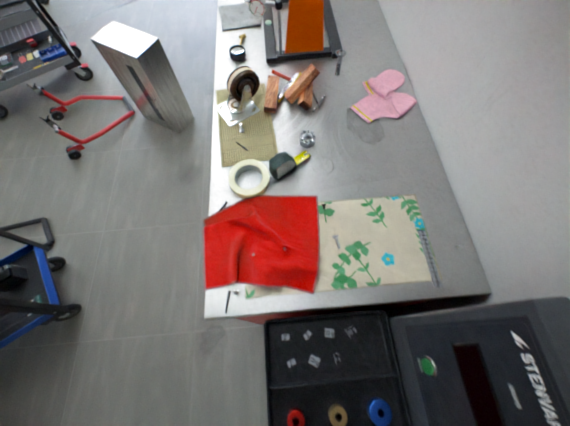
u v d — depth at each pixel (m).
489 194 0.633
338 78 0.957
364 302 0.639
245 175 0.795
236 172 0.772
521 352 0.372
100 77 2.258
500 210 0.605
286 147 0.835
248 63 1.000
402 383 0.613
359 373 0.642
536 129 0.506
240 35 1.045
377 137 0.843
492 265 0.641
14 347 1.407
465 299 0.750
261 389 1.306
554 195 0.483
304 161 0.811
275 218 0.732
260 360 1.358
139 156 1.906
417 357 0.546
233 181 0.758
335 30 1.033
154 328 1.431
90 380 1.337
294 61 0.999
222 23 1.094
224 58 1.015
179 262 1.578
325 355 0.659
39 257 1.368
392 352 0.631
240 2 1.166
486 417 0.409
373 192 0.762
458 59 0.699
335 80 0.953
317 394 0.626
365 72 0.966
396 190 0.763
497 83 0.584
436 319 0.508
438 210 0.734
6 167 1.892
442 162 0.803
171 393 1.307
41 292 1.328
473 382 0.430
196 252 1.602
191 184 1.800
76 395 1.312
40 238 1.661
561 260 0.480
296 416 0.577
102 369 1.356
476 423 0.423
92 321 1.453
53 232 1.676
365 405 0.615
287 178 0.787
